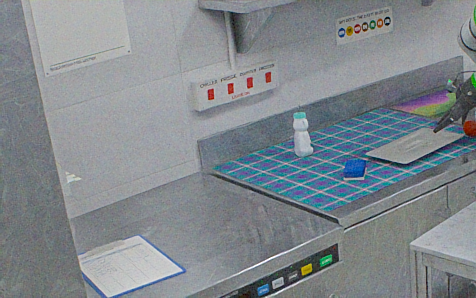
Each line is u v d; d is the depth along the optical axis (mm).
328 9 3017
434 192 2638
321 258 2330
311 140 3017
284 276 2261
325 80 3119
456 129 2988
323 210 2453
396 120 3138
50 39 2380
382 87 3294
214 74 2796
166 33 2627
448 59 3504
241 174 2777
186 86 2741
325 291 2389
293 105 3060
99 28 2469
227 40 2784
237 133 2914
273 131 3014
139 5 2533
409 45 3343
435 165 2692
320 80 3104
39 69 2393
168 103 2719
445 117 2734
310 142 2852
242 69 2821
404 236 2611
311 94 3098
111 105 2587
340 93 3170
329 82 3135
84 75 2494
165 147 2767
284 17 2903
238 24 2753
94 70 2510
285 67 2979
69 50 2431
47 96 2438
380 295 2627
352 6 3085
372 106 3293
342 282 2423
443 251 2142
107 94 2567
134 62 2589
